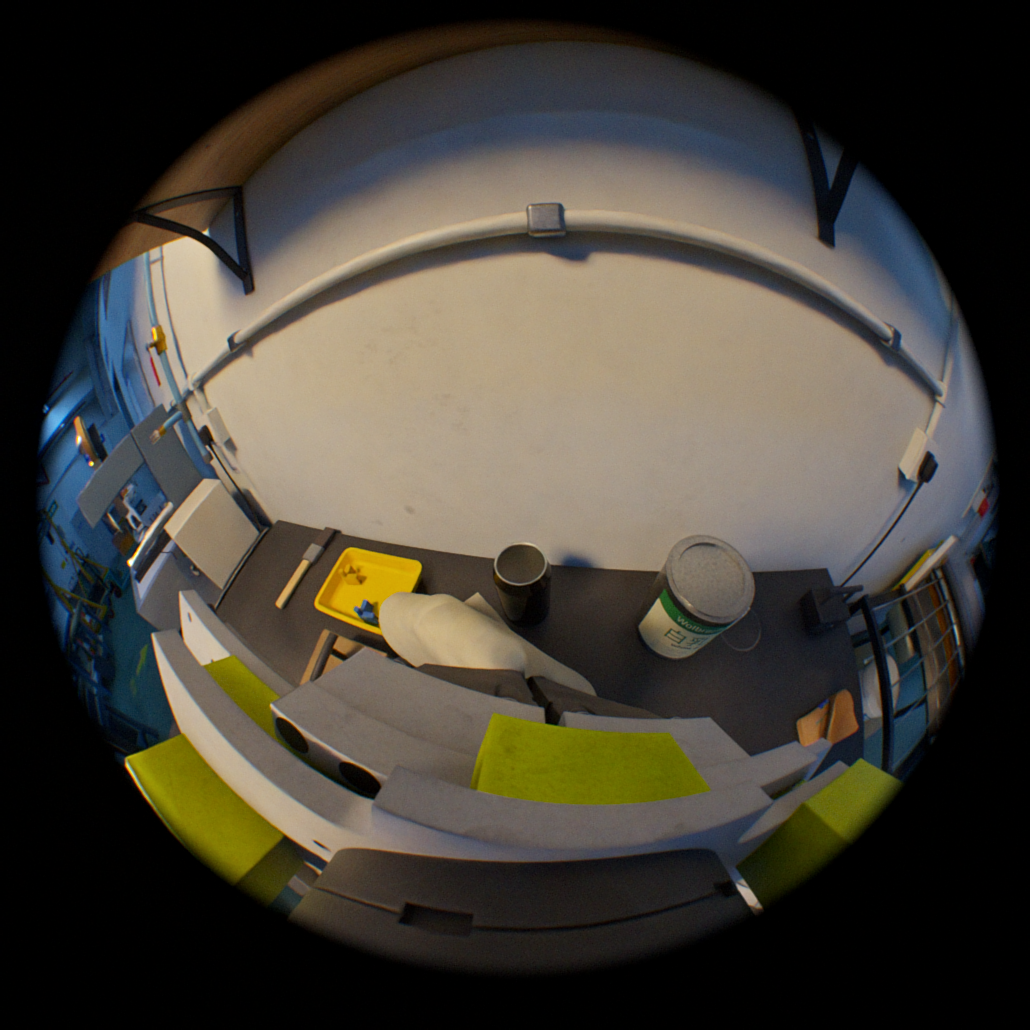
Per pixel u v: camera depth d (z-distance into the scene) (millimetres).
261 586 407
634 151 80
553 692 75
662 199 108
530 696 63
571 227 134
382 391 281
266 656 298
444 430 306
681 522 332
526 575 375
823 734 116
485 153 101
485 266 180
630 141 73
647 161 84
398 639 238
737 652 271
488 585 408
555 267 173
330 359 258
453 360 246
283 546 489
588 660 310
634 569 418
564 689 84
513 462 320
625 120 56
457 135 84
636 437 267
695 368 203
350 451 356
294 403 310
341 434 336
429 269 185
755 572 356
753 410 209
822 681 179
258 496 533
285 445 375
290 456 392
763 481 258
